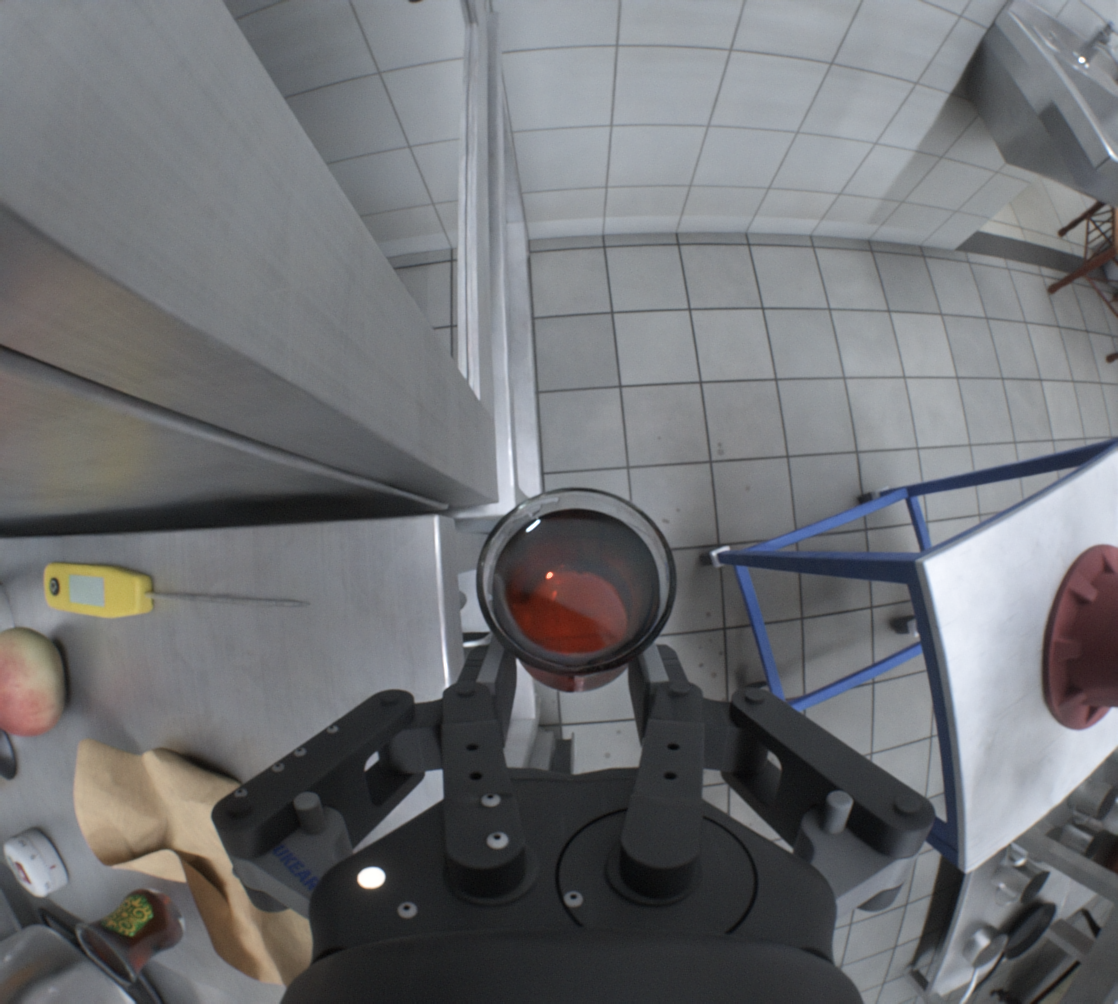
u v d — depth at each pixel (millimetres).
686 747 89
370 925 53
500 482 474
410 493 323
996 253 1226
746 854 66
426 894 60
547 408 1199
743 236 1244
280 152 92
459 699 117
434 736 113
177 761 233
